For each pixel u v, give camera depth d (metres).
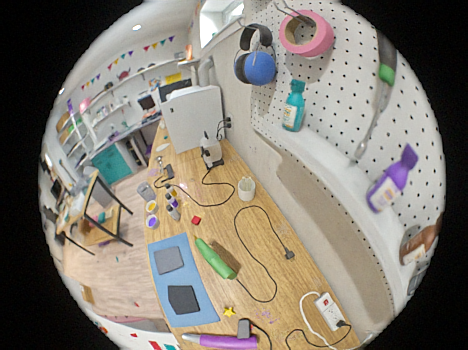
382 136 0.093
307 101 0.203
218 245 0.415
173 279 0.315
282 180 0.444
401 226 0.071
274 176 0.487
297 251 0.389
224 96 0.656
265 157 0.501
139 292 0.721
